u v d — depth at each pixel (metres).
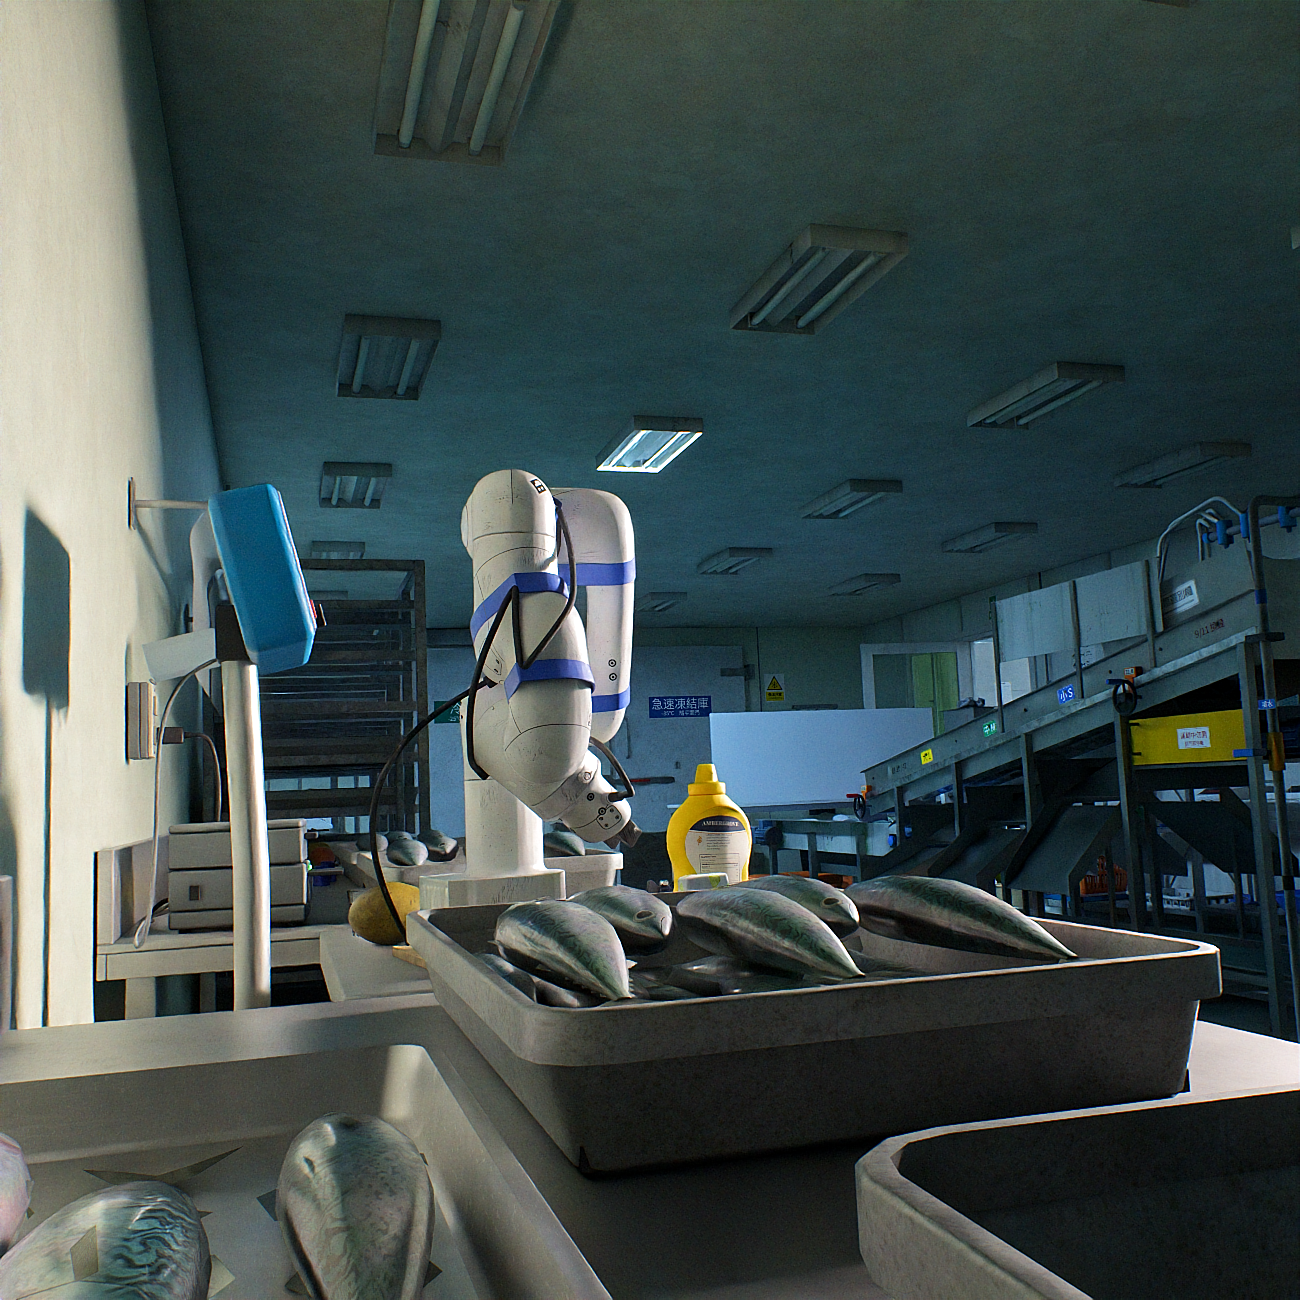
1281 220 3.600
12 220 1.152
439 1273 0.404
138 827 2.163
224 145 2.942
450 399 4.891
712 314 4.128
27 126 1.228
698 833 1.340
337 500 6.249
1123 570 4.714
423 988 1.120
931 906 0.772
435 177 3.137
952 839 6.152
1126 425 5.680
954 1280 0.249
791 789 8.955
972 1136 0.325
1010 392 5.042
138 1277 0.345
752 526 7.544
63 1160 0.595
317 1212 0.424
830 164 3.159
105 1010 1.724
